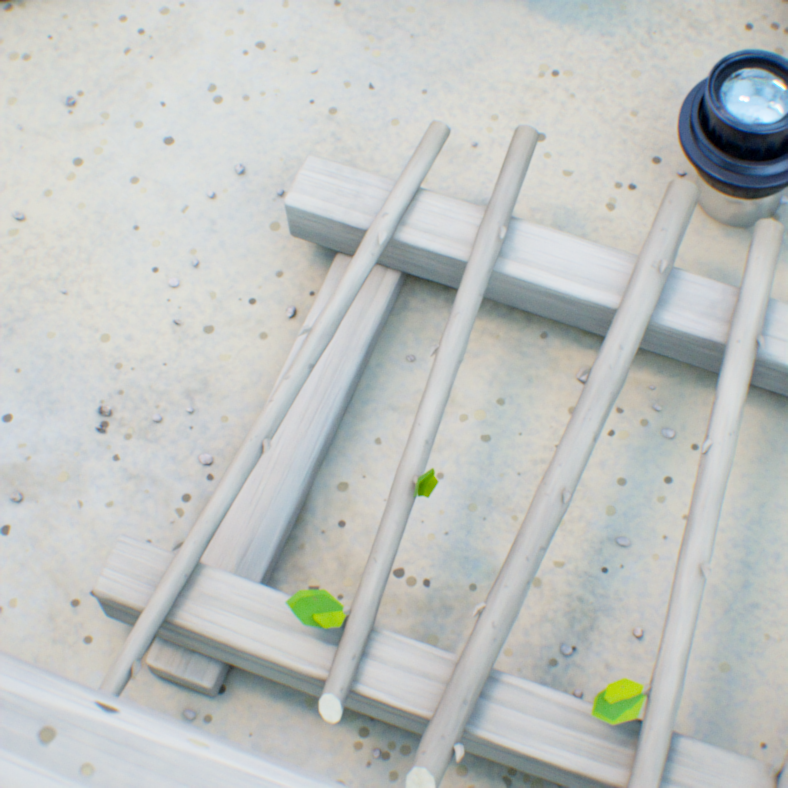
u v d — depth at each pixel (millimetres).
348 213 633
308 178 641
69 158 693
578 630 600
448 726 540
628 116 689
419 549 615
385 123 693
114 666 557
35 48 718
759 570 606
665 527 615
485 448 631
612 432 631
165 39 716
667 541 612
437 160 684
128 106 703
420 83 700
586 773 543
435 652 562
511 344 648
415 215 632
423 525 619
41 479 634
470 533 617
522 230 627
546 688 555
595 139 685
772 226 612
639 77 697
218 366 650
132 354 654
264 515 610
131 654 558
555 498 572
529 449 630
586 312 623
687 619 553
